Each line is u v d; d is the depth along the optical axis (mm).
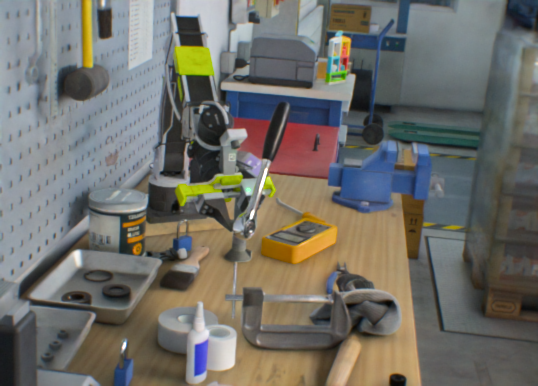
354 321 1435
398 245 1881
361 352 1361
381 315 1403
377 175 2118
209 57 1652
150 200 1907
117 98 1866
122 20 1840
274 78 3299
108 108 1807
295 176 2394
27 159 1391
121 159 1949
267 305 1515
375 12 8670
